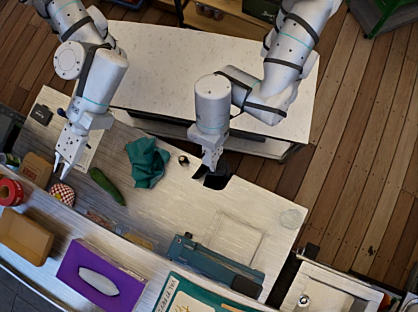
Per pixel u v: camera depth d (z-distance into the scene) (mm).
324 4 865
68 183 1388
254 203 1374
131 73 1659
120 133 1419
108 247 881
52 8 870
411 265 2168
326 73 2381
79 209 1372
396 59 2403
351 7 2354
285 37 884
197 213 1369
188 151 2301
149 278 869
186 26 2296
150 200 1377
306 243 2205
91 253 815
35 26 2473
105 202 1376
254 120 1619
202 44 1679
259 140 2122
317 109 2341
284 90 912
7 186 856
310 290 1462
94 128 827
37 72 2402
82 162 1399
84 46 801
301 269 1351
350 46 2416
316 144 2304
